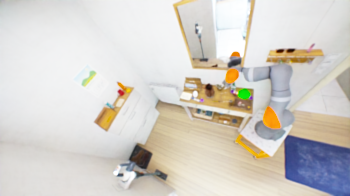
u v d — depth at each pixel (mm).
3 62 779
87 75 1366
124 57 1809
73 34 1158
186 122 2245
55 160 971
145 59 1645
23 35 846
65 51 1125
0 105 795
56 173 812
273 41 776
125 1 953
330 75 949
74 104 1284
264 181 1323
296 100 1399
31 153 880
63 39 1091
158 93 2257
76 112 1314
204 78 1506
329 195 1038
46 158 927
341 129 1279
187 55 1271
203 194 1490
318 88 1111
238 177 1454
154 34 1179
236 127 1690
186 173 1729
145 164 2046
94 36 1354
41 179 680
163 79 1956
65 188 714
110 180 1124
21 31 833
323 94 1571
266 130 1014
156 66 1697
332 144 1241
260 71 825
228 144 1743
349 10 489
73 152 1330
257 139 1135
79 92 1315
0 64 768
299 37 682
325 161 1187
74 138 1326
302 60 779
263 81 1133
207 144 1867
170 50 1303
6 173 584
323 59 876
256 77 844
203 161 1741
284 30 689
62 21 1054
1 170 584
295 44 726
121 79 1838
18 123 895
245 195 1319
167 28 1056
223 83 1237
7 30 769
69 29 1118
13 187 530
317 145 1295
